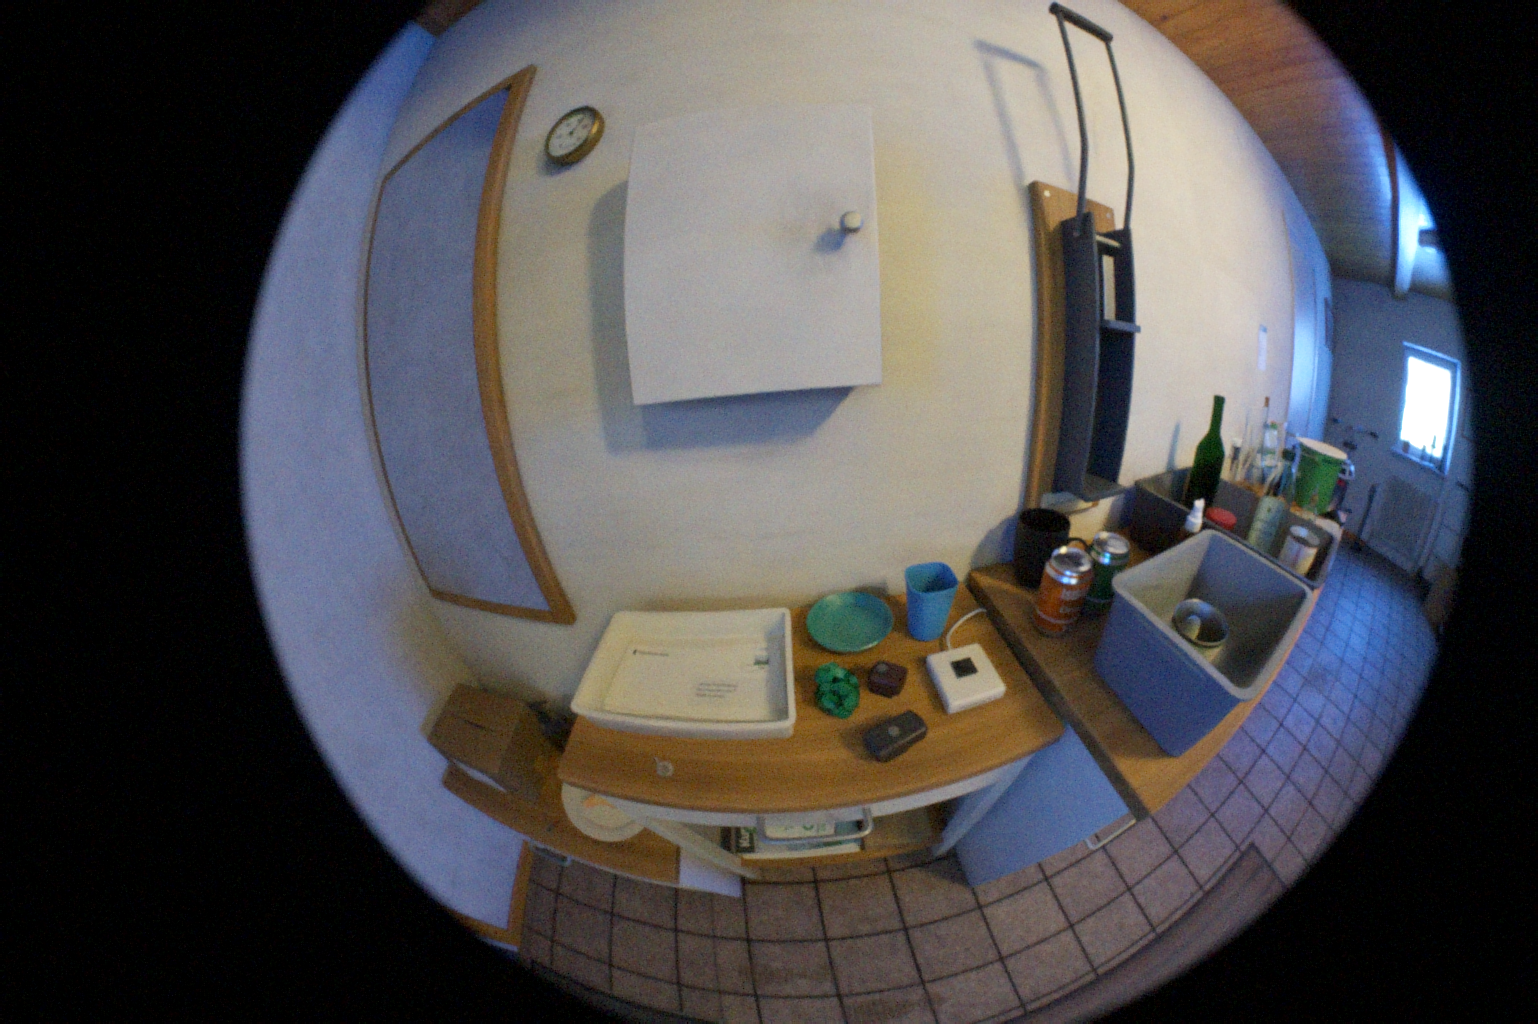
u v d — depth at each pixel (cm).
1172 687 19.4
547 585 41.3
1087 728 24.6
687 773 23.5
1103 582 38.0
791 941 24.9
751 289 30.8
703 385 32.5
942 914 32.8
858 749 28.4
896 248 40.0
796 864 42.2
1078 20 18.2
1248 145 39.6
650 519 44.2
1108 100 35.0
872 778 24.9
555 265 31.8
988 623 45.6
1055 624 37.3
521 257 29.8
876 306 33.3
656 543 45.3
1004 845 33.8
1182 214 44.5
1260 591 23.5
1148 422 55.9
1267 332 61.0
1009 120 35.8
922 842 46.8
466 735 25.2
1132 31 26.4
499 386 33.4
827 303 32.4
